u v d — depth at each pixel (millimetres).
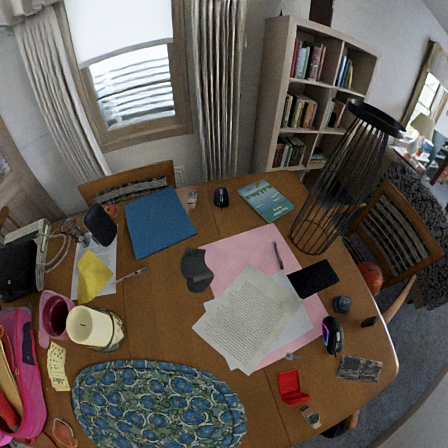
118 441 239
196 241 655
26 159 891
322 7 452
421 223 613
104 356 409
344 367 403
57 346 386
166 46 776
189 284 562
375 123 244
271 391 387
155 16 550
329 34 565
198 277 544
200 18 608
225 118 1153
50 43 331
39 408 196
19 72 369
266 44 796
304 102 1001
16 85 419
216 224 701
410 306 1134
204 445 277
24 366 257
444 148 1591
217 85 942
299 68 797
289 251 638
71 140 911
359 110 257
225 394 377
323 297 542
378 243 848
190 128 1269
